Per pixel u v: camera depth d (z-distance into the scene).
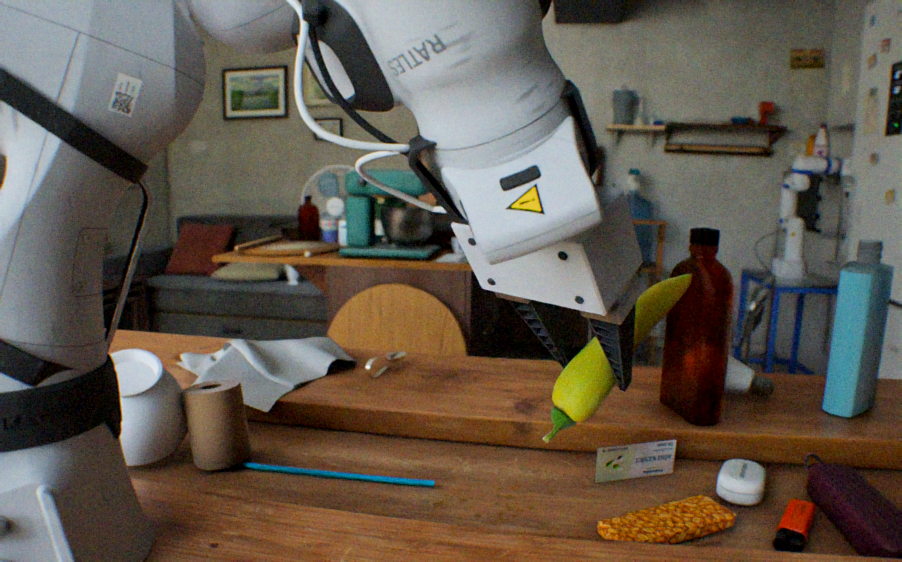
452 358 0.919
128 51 0.337
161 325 3.734
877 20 2.194
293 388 0.772
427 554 0.434
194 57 0.370
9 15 0.308
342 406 0.726
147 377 0.598
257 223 4.201
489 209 0.315
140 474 0.606
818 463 0.635
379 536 0.456
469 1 0.279
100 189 0.359
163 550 0.424
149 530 0.434
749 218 3.825
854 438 0.626
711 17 3.650
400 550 0.438
